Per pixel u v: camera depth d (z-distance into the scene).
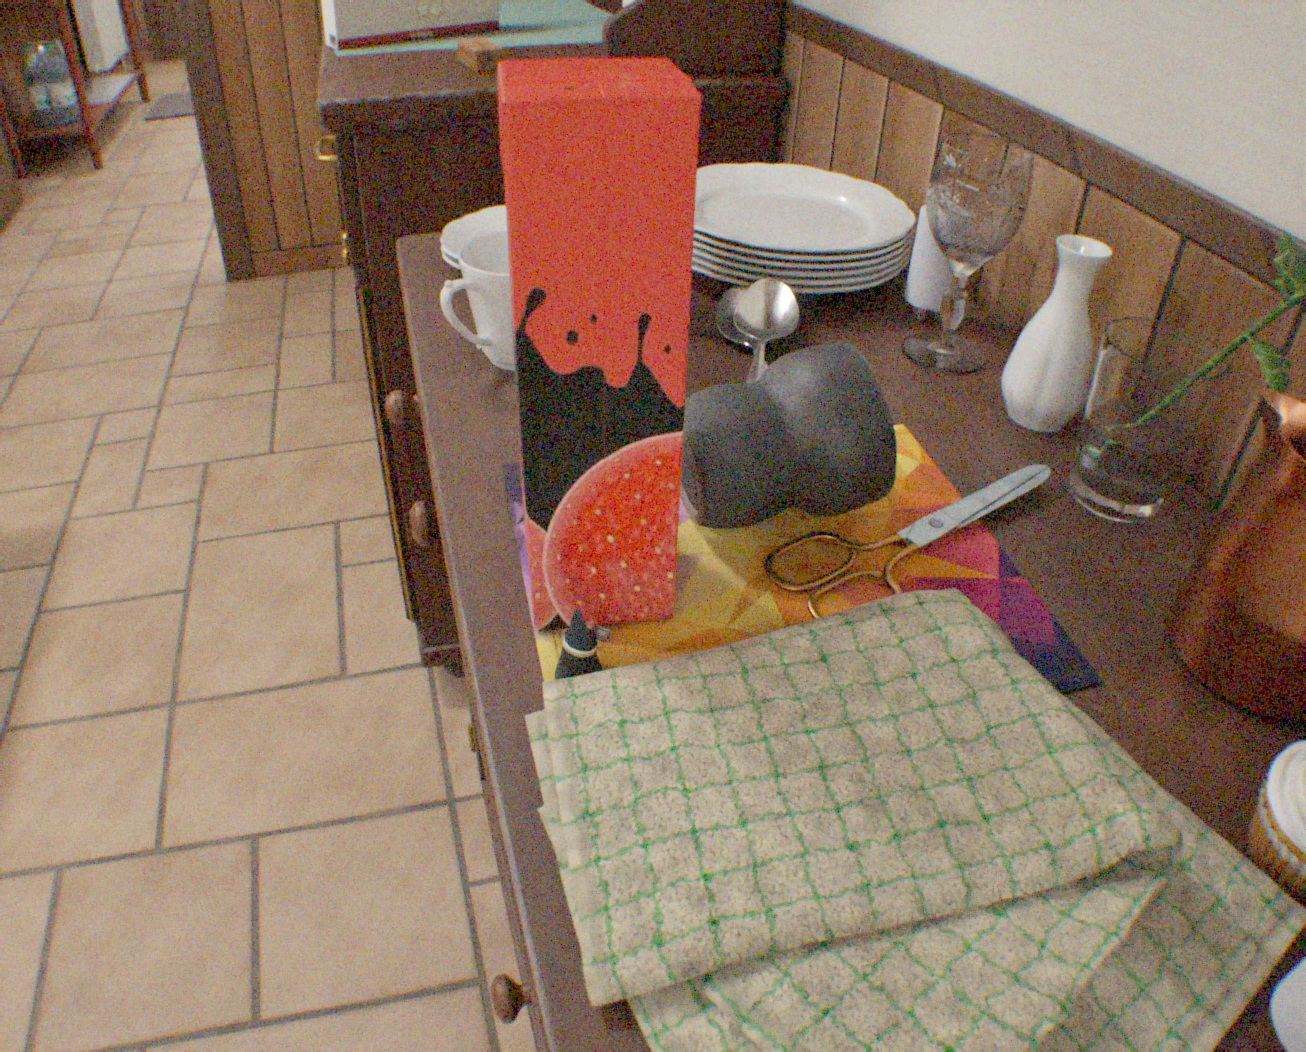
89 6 4.352
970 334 0.705
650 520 0.405
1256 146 0.482
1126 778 0.325
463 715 1.448
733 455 0.451
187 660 1.501
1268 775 0.347
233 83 2.365
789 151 1.066
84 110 3.411
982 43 0.702
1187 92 0.521
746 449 0.451
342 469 1.947
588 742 0.350
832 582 0.465
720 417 0.455
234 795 1.302
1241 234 0.496
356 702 1.456
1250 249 0.492
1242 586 0.392
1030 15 0.642
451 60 1.049
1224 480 0.542
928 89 0.774
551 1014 0.296
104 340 2.380
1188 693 0.419
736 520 0.471
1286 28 0.448
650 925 0.299
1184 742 0.395
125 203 3.234
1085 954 0.287
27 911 1.125
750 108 1.042
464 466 0.539
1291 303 0.405
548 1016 0.295
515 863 0.341
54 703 1.407
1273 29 0.456
